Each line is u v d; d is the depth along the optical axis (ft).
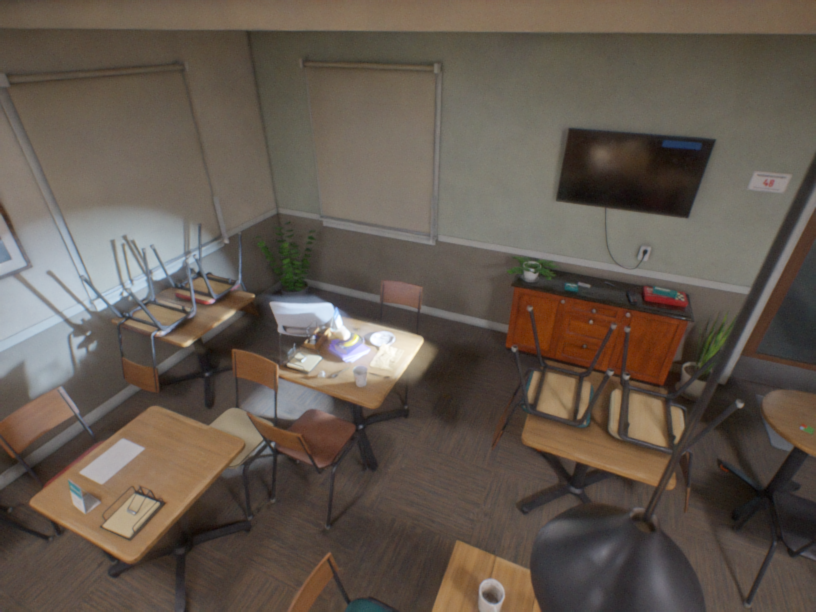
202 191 12.745
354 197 14.412
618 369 12.449
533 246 12.953
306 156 14.507
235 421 9.312
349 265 16.080
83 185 9.769
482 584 4.929
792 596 7.918
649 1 3.246
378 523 9.042
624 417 7.922
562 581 2.426
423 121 12.277
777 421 8.204
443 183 13.090
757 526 9.040
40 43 8.621
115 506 6.655
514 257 12.757
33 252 9.272
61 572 8.186
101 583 8.028
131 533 6.249
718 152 10.094
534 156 11.709
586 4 3.398
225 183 13.626
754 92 9.338
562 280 12.483
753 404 12.021
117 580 8.074
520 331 13.140
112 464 7.293
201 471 7.193
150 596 7.849
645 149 10.391
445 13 3.805
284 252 15.535
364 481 9.884
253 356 9.239
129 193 10.767
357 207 14.558
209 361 13.066
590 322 11.981
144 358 12.301
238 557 8.440
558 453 7.603
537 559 2.651
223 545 8.635
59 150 9.192
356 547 8.619
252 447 8.805
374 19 4.055
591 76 10.335
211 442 7.700
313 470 10.123
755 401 12.120
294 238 16.487
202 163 12.534
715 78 9.476
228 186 13.762
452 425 11.309
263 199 15.334
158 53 10.820
